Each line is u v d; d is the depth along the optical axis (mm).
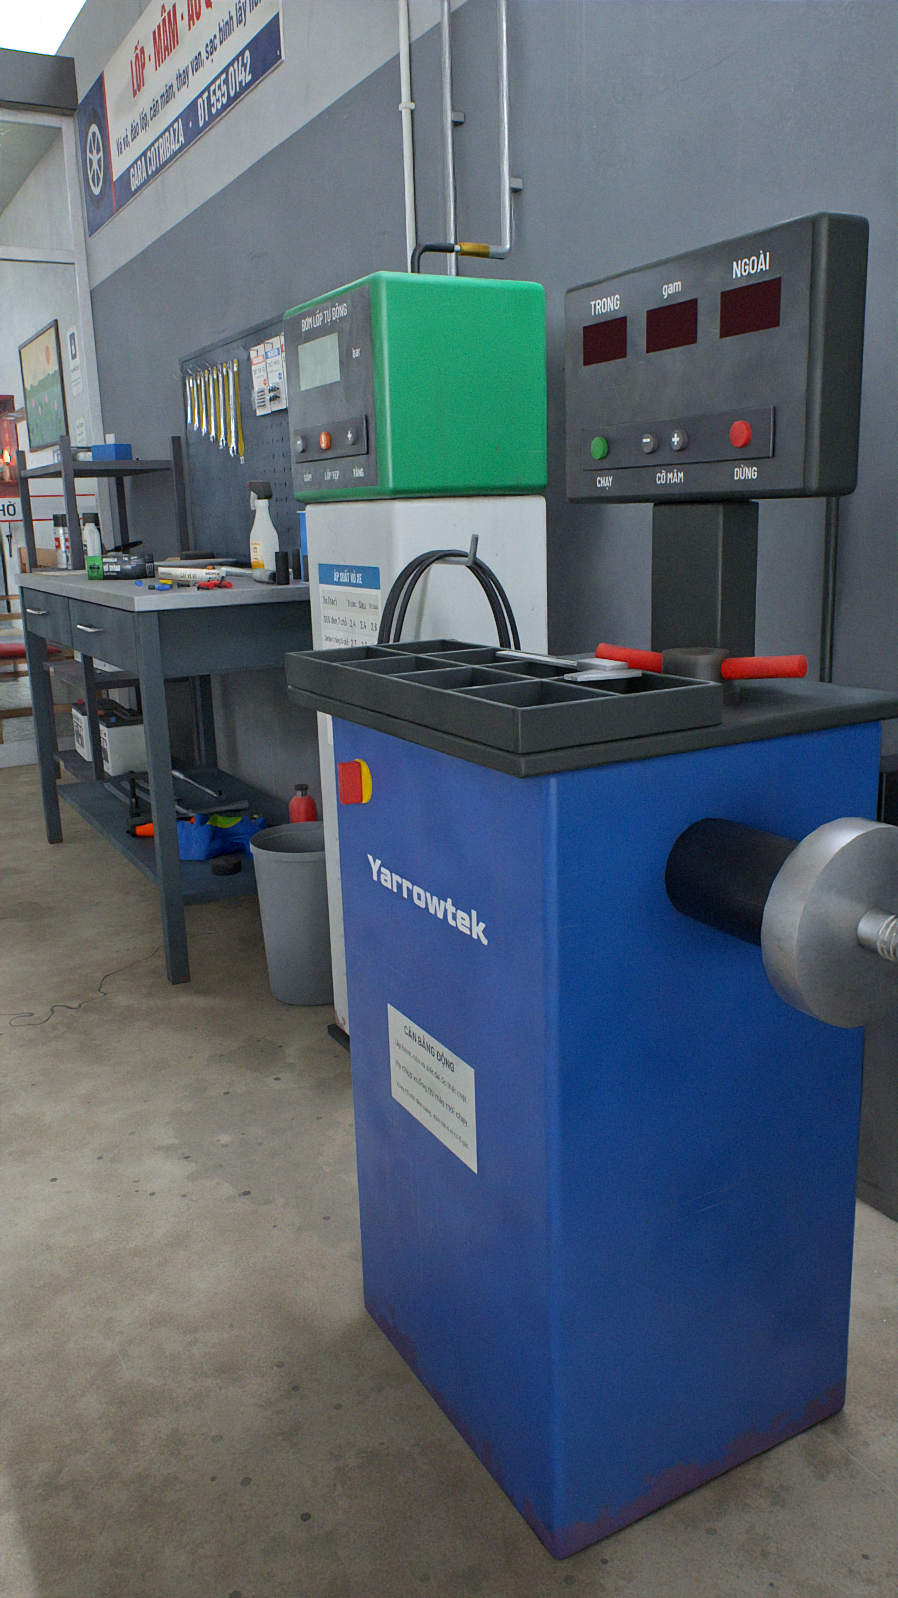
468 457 1918
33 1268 1717
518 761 971
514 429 1950
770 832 1153
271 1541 1247
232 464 3621
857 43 1528
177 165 3855
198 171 3694
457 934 1197
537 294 1923
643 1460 1237
